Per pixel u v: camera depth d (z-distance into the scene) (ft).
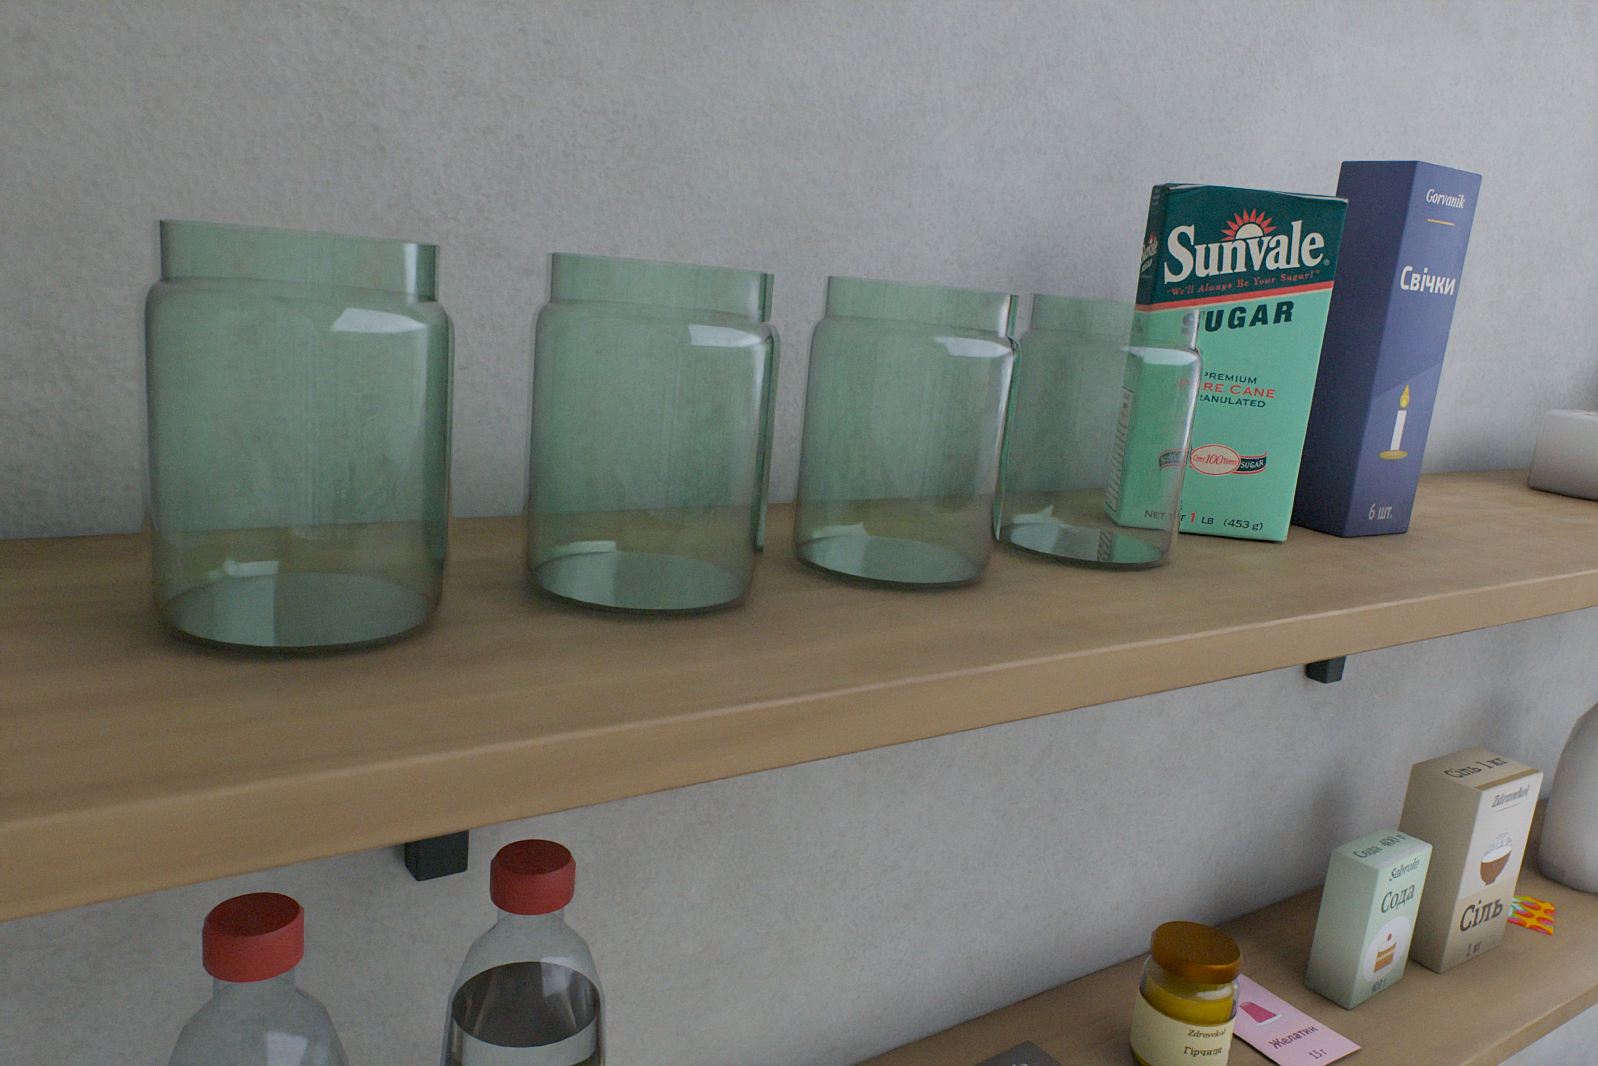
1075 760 2.738
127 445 1.499
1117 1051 2.670
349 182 1.573
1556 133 3.290
